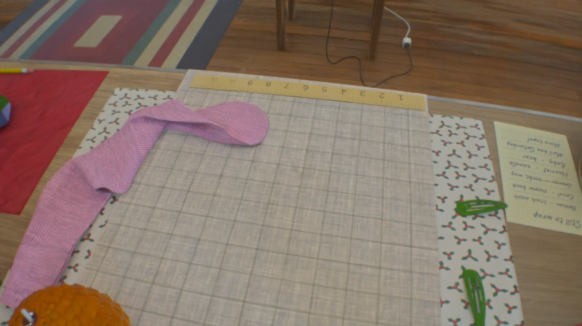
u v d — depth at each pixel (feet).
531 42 6.048
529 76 5.443
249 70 5.498
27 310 0.685
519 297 1.015
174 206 1.221
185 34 6.120
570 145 1.382
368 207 1.213
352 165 1.321
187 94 1.566
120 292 1.037
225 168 1.318
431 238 1.139
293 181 1.281
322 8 6.626
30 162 1.349
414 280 1.056
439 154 1.355
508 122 1.460
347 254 1.112
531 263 1.080
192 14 6.532
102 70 1.697
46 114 1.516
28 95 1.601
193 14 6.531
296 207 1.216
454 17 6.487
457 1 6.878
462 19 6.450
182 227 1.172
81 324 0.722
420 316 0.991
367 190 1.255
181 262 1.098
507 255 1.100
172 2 6.844
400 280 1.058
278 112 1.491
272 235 1.154
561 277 1.046
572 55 5.851
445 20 6.411
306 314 1.002
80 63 1.736
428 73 5.445
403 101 1.521
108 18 6.565
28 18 6.769
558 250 1.103
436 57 5.700
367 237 1.146
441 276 1.065
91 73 1.684
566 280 1.039
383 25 6.268
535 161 1.327
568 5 7.023
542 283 1.038
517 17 6.576
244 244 1.135
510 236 1.141
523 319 0.975
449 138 1.404
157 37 6.089
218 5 6.714
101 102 1.554
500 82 5.336
